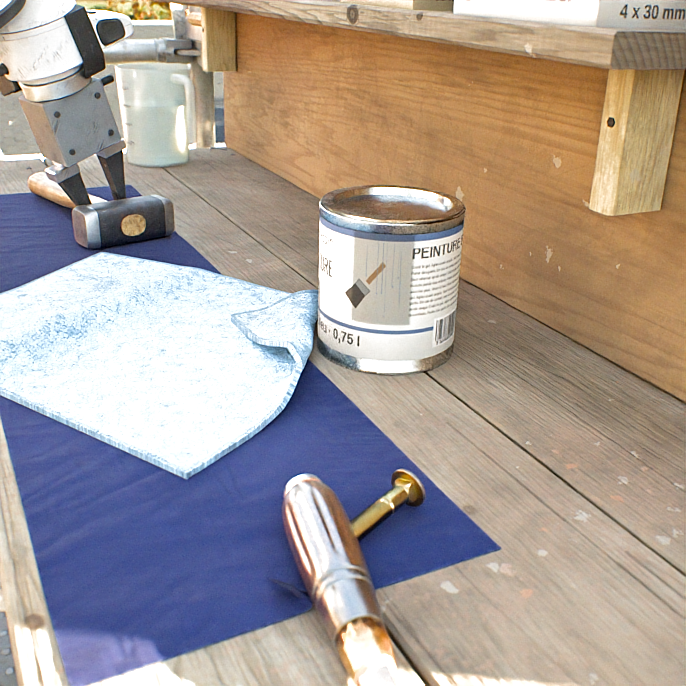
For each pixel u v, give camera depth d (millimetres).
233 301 729
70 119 818
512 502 470
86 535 429
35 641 361
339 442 523
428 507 462
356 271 591
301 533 395
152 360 614
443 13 579
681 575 415
